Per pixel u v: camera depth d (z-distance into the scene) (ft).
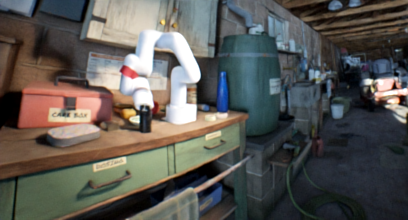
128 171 1.230
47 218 0.565
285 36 11.155
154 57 3.584
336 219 2.386
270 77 4.247
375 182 3.355
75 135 1.037
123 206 1.883
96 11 2.044
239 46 4.399
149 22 2.851
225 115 2.886
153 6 2.979
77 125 1.231
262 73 4.168
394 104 11.047
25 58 1.477
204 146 2.221
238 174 2.703
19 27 1.472
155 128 1.939
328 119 10.422
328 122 9.789
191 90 3.637
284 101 7.741
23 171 0.564
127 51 3.060
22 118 0.923
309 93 7.381
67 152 0.859
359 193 3.078
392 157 4.377
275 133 3.855
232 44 4.494
